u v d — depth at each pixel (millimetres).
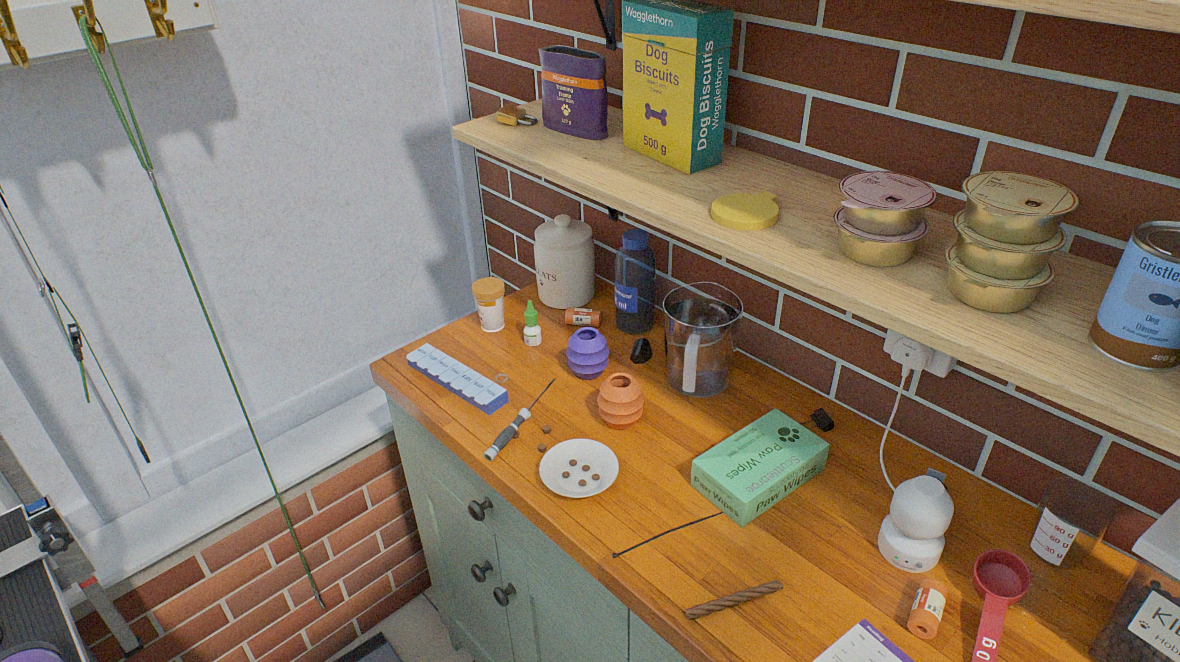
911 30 829
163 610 1407
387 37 1386
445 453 1202
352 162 1440
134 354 1305
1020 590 849
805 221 880
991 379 932
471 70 1487
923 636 815
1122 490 867
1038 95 762
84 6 892
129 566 1298
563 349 1273
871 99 896
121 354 1289
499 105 1468
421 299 1696
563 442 1052
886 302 736
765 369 1213
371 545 1724
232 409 1480
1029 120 778
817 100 950
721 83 955
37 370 1193
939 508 840
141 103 1155
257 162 1315
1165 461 824
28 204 1108
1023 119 782
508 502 1089
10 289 1122
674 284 1304
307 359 1552
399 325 1683
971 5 773
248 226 1351
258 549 1509
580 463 1041
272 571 1555
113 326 1261
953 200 874
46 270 1159
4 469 994
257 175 1325
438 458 1238
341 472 1575
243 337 1433
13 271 1115
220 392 1447
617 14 1138
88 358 1255
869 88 892
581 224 1351
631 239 1209
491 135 1139
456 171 1615
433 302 1724
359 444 1541
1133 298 619
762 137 1042
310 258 1462
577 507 986
